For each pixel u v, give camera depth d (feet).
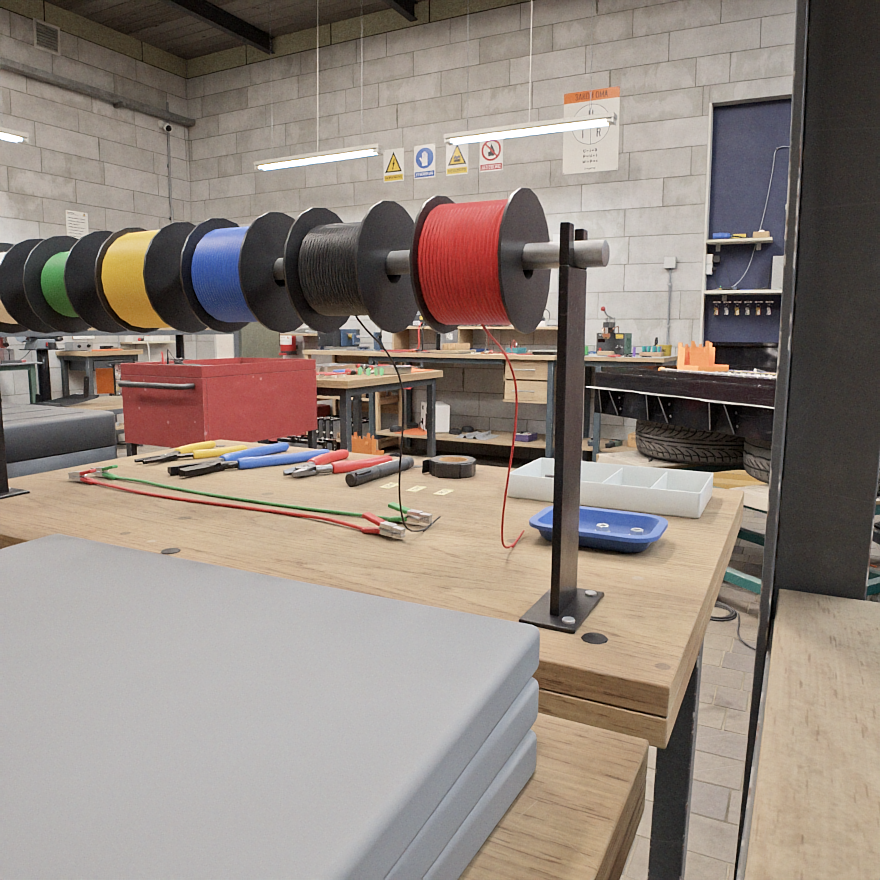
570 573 1.480
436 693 0.755
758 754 0.666
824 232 0.900
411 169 19.152
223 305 1.714
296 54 20.389
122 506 2.332
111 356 19.298
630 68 16.218
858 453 0.915
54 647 0.852
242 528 2.084
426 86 18.636
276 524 2.129
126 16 19.029
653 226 16.452
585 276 1.430
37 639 0.873
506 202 1.380
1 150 17.348
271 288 1.694
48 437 3.185
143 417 8.921
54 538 1.304
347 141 19.968
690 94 15.696
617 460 10.118
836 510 0.936
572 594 1.506
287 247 1.539
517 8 17.239
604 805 0.861
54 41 18.345
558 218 17.466
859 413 0.909
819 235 0.904
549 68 17.076
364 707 0.725
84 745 0.649
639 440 10.373
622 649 1.295
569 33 16.747
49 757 0.628
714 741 5.747
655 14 15.802
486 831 0.788
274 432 9.591
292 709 0.720
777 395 0.846
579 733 1.021
